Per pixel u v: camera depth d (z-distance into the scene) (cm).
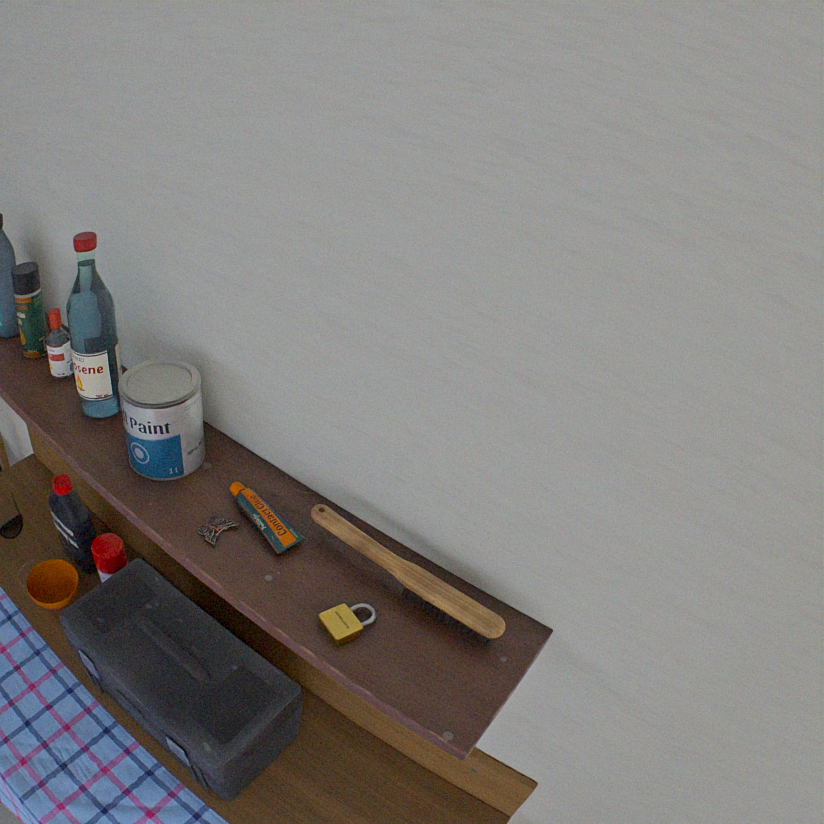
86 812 82.4
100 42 72.6
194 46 64.0
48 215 98.8
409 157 56.6
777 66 35.4
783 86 35.9
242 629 116.0
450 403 66.8
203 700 88.2
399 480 76.1
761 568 53.9
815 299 41.8
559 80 45.7
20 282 91.5
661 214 46.3
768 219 41.4
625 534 61.4
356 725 107.6
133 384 78.6
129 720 99.2
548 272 54.3
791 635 54.5
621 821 83.3
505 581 73.6
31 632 108.2
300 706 95.9
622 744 75.1
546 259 53.9
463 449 68.5
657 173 45.0
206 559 73.7
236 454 89.4
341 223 64.3
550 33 44.0
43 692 98.6
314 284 70.1
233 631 119.0
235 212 72.1
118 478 81.7
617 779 79.0
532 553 69.4
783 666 56.3
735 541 54.5
